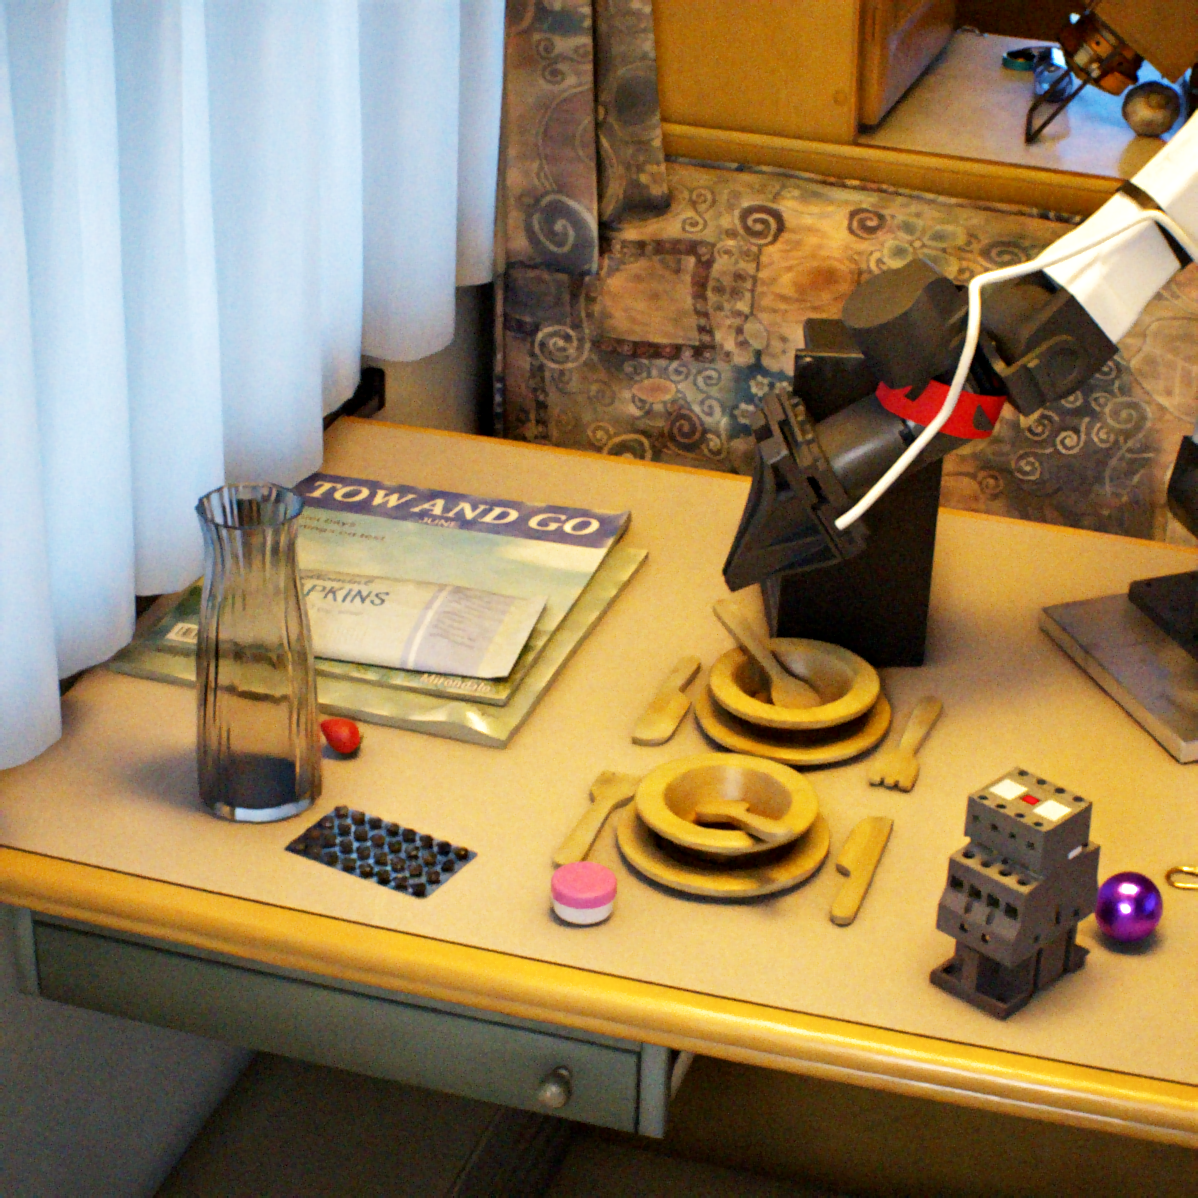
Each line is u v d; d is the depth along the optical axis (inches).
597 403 107.50
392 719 76.64
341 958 68.14
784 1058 65.41
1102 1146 98.45
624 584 83.84
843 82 104.43
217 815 72.71
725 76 105.80
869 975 66.96
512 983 66.93
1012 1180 100.30
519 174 97.66
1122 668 78.79
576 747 75.99
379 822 72.28
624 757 75.58
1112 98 112.43
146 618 81.93
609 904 68.53
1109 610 81.80
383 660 78.81
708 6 104.78
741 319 104.12
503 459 91.66
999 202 103.79
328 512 87.39
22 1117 81.02
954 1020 65.38
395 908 69.17
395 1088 96.56
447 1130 94.59
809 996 66.20
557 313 106.46
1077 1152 98.90
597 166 101.98
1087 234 72.56
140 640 80.33
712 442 106.83
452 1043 70.82
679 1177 103.61
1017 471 103.12
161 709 77.38
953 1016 65.52
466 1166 92.93
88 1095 85.28
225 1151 93.29
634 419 107.33
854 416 72.94
